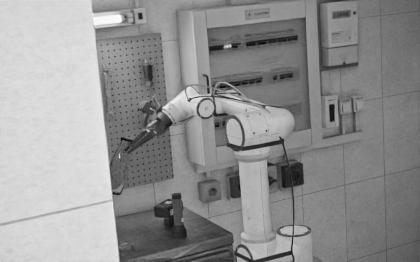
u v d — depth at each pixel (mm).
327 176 3609
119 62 2992
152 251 2699
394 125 3756
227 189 3341
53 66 868
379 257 3850
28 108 862
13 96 852
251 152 2316
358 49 3575
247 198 2367
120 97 3018
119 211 3125
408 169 3849
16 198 872
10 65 845
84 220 916
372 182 3747
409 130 3808
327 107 3454
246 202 2373
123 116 3037
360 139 3668
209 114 2684
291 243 2418
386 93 3699
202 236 2813
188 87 2788
